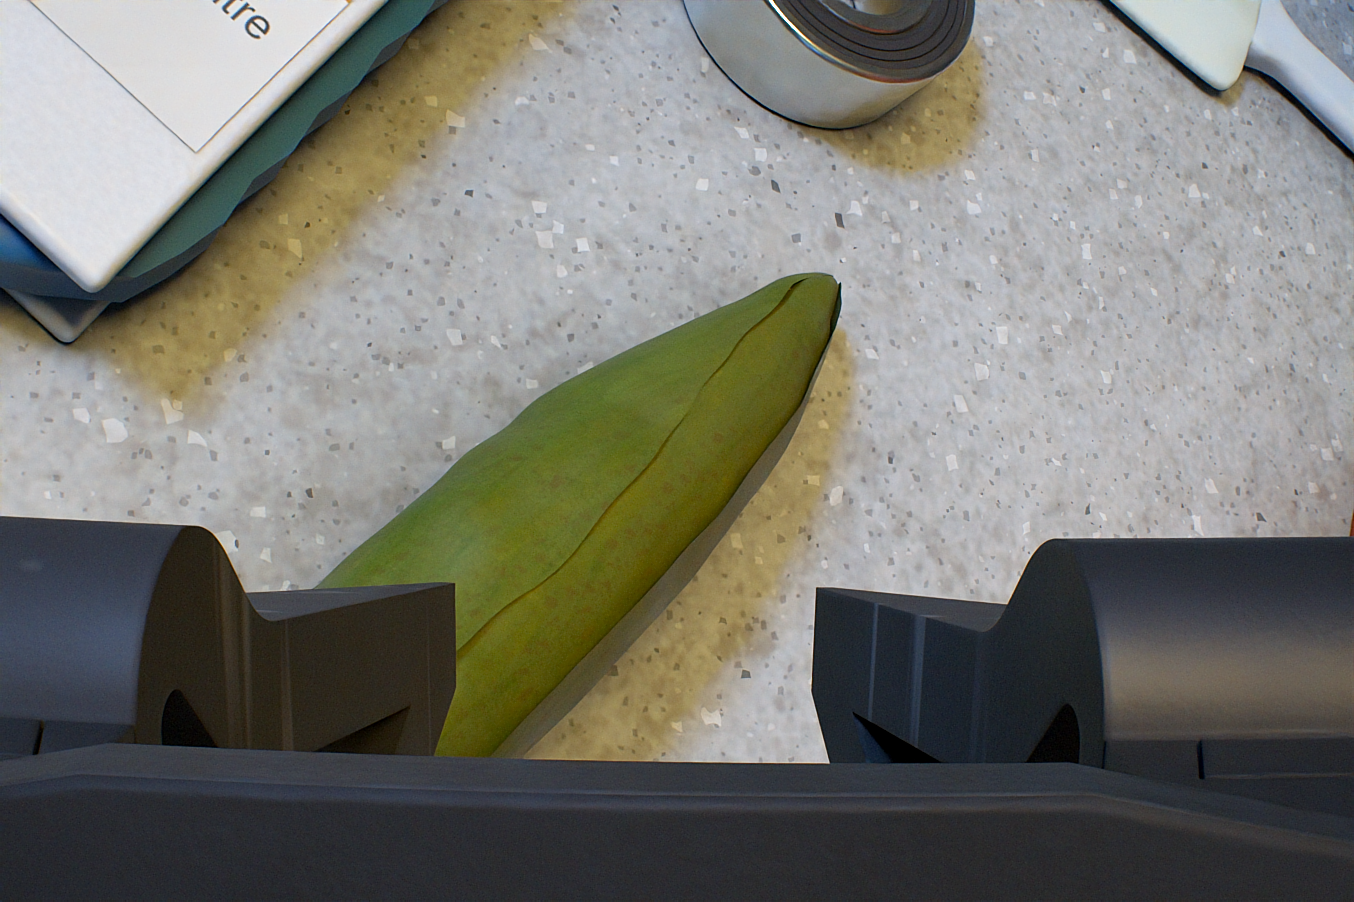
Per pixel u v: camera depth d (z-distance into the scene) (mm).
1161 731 87
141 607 88
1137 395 337
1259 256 368
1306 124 391
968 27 313
